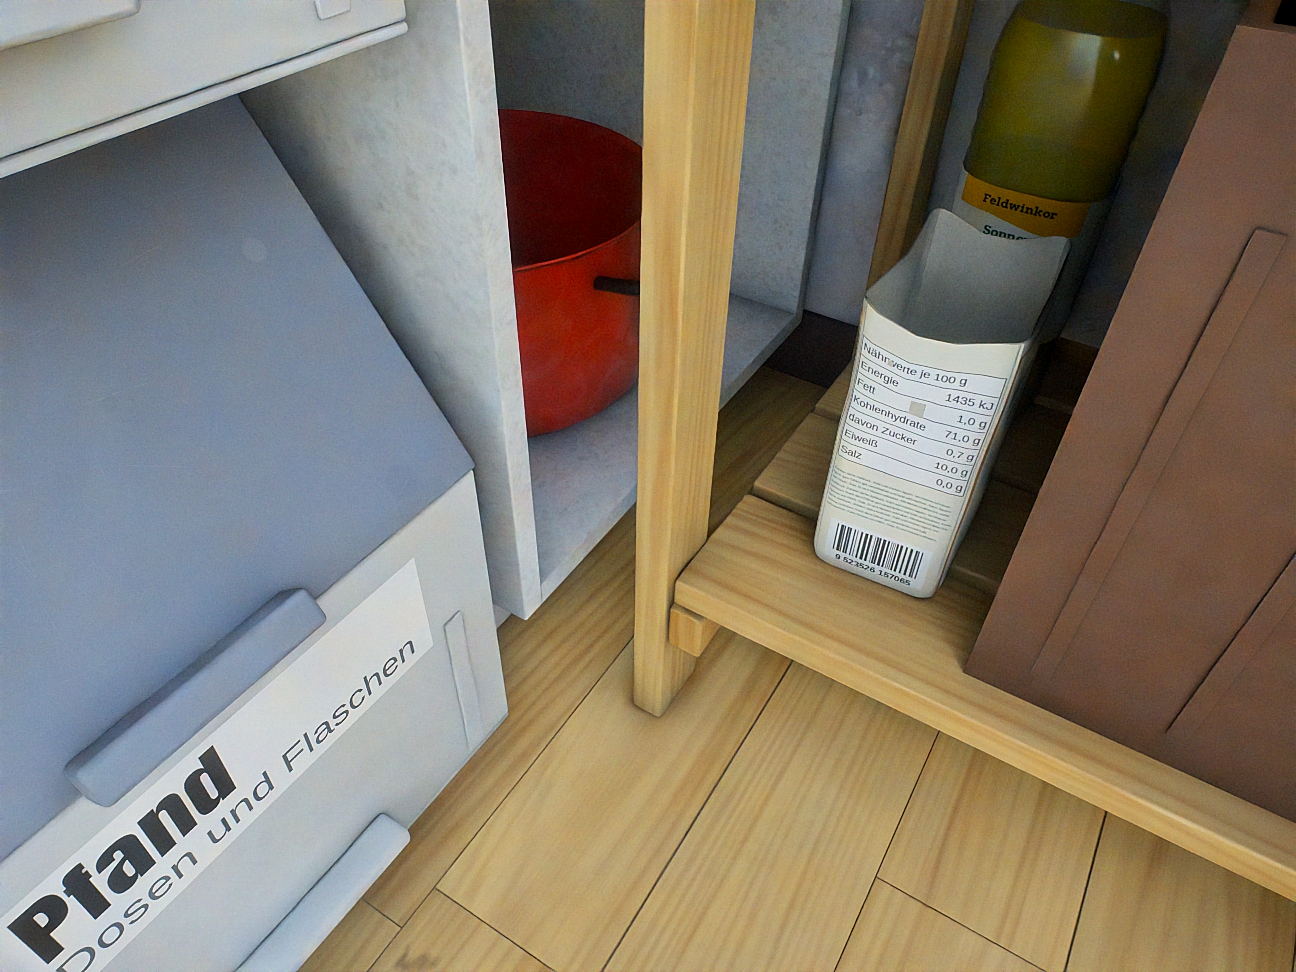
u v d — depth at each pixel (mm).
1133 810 390
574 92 736
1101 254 627
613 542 656
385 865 444
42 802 282
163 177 330
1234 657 347
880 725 548
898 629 449
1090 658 386
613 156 679
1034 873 483
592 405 622
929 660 436
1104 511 342
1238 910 470
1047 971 447
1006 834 498
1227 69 246
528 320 550
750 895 471
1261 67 242
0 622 280
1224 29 521
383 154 366
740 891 473
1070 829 501
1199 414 303
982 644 414
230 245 344
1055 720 413
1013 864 486
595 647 587
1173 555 337
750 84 653
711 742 537
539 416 601
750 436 747
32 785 281
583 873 478
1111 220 611
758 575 474
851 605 460
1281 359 280
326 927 419
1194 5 522
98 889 315
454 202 360
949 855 489
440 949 449
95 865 309
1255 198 259
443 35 316
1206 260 275
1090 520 348
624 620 603
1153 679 375
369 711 417
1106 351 307
